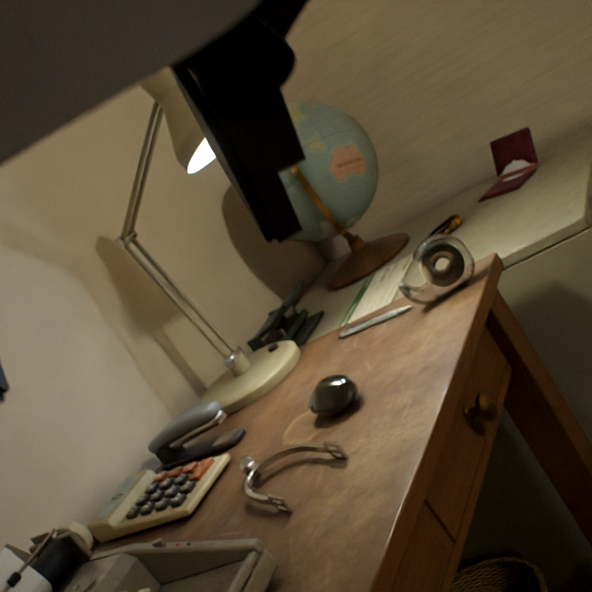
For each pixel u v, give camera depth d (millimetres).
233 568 742
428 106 1680
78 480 1140
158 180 1555
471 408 988
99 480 1168
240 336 1557
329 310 1516
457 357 946
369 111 1723
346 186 1500
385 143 1742
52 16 93
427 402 890
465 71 1627
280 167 169
